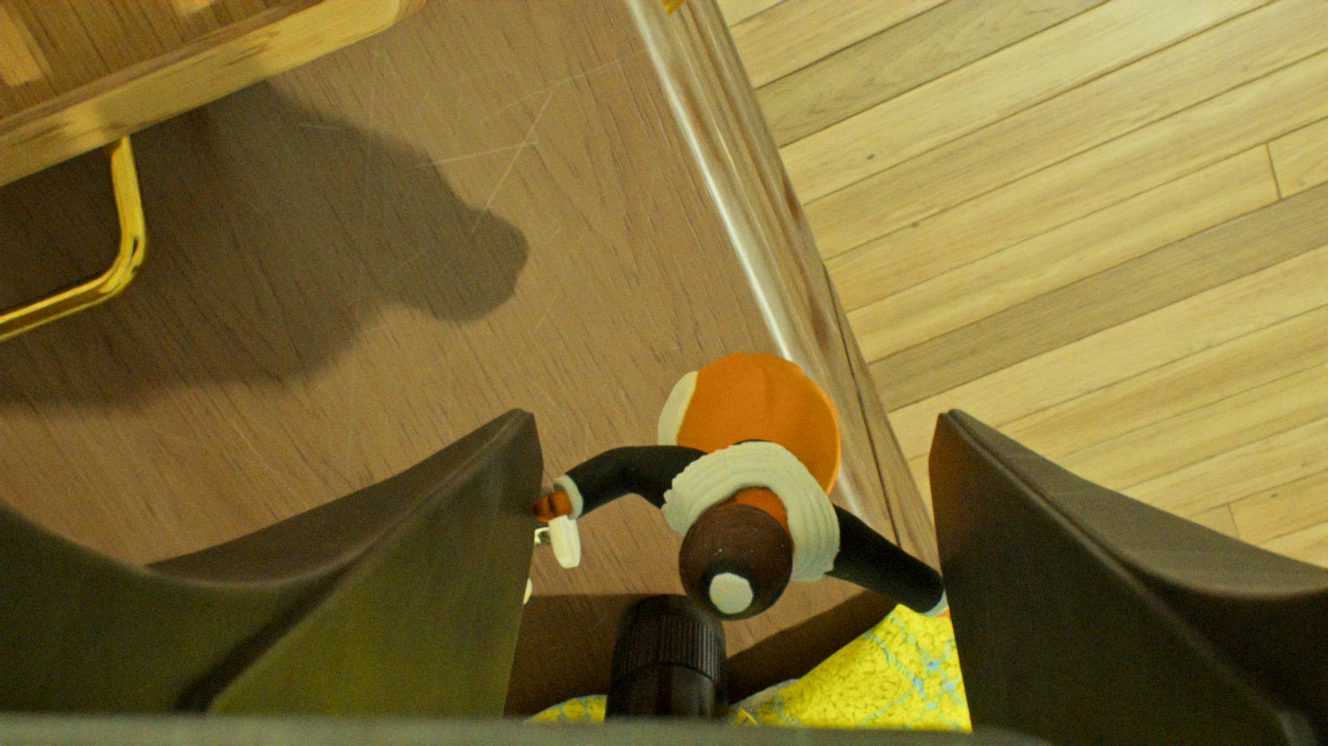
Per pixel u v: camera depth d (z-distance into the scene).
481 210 0.263
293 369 0.280
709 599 0.129
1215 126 1.096
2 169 0.232
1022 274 1.156
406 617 0.101
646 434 0.284
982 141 1.107
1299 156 1.105
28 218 0.267
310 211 0.265
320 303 0.273
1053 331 1.179
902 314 1.176
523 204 0.262
